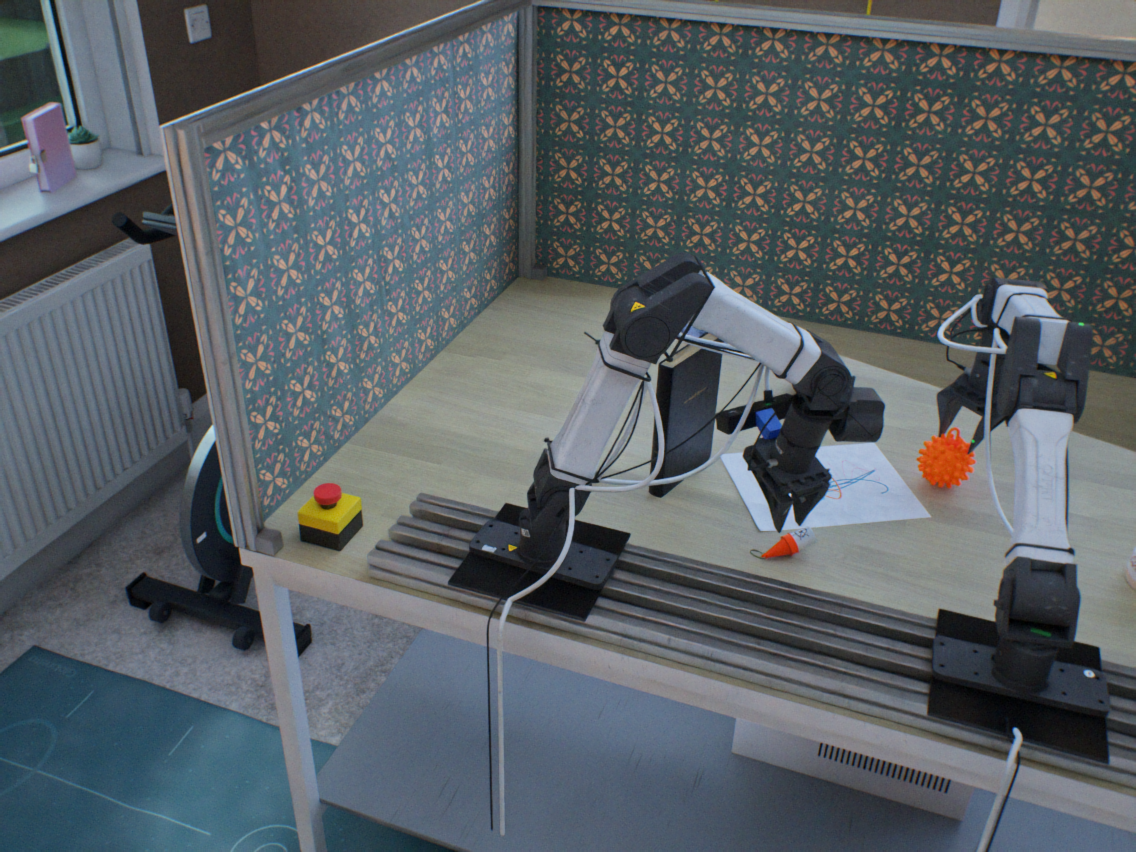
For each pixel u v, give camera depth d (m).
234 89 3.005
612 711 2.054
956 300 2.087
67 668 2.423
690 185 2.166
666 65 2.063
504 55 2.066
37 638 2.513
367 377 1.803
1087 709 1.229
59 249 2.534
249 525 1.502
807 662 1.308
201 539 2.400
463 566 1.437
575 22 2.085
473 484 1.684
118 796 2.129
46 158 2.505
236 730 2.275
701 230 2.205
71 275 2.496
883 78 1.934
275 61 3.054
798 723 1.328
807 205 2.100
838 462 1.761
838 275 2.148
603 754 1.963
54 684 2.383
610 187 2.231
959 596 1.477
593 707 2.062
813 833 1.826
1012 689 1.249
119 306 2.638
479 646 2.199
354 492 1.658
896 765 1.843
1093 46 1.771
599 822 1.835
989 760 1.236
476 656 2.174
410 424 1.835
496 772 1.922
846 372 1.316
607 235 2.288
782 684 1.308
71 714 2.310
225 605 2.543
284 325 1.531
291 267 1.517
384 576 1.471
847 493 1.684
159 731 2.274
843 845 1.806
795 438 1.381
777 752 1.931
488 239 2.177
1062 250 1.970
